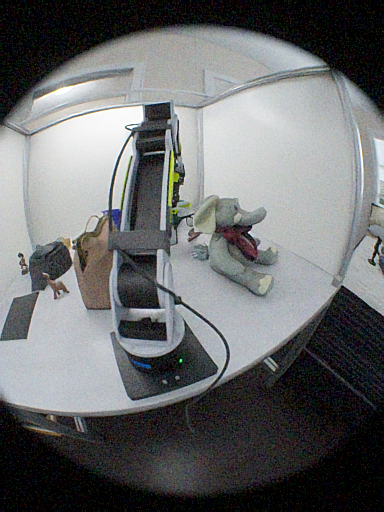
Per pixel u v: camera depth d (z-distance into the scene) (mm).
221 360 255
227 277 450
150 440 481
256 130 545
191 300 393
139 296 188
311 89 207
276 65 616
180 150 402
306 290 401
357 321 438
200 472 277
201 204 397
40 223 680
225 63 648
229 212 420
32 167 494
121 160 785
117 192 862
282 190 564
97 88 1014
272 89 342
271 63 607
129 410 169
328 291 385
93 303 336
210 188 995
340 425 288
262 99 419
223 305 376
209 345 285
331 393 434
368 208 1370
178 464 333
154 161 260
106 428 486
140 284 187
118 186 849
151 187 253
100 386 189
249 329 312
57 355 217
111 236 186
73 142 580
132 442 441
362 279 499
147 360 188
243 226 449
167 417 651
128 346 188
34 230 669
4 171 259
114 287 186
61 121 447
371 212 1277
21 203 511
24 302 317
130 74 523
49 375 168
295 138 410
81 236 303
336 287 391
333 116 220
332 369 482
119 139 714
